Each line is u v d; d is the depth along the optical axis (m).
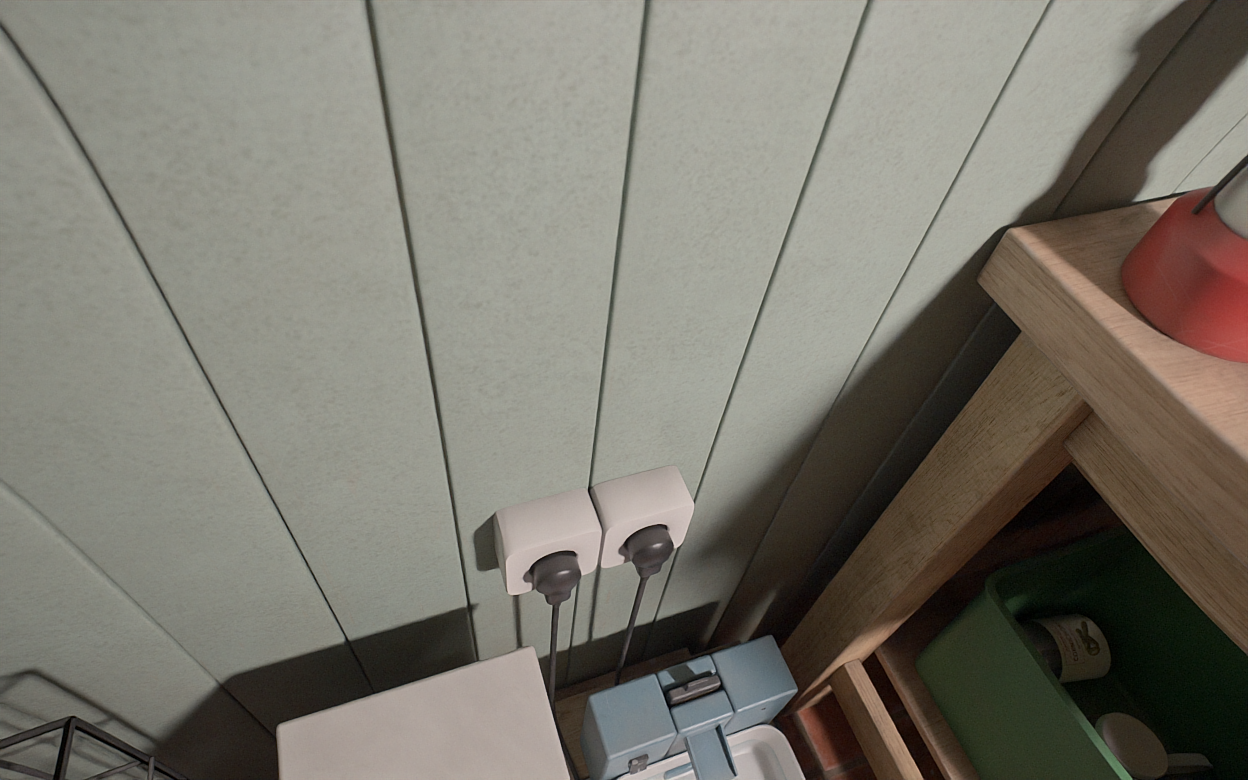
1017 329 0.645
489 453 0.519
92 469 0.404
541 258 0.393
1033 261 0.496
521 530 0.573
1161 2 0.406
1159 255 0.447
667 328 0.478
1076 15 0.391
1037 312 0.501
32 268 0.306
